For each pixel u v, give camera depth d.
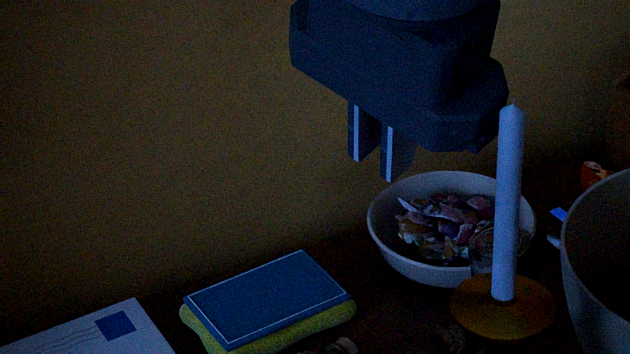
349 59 0.653
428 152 1.005
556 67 1.019
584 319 0.725
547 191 0.997
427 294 0.902
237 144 0.921
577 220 0.786
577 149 1.075
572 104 1.047
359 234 0.960
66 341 0.862
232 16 0.867
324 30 0.653
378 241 0.894
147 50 0.852
